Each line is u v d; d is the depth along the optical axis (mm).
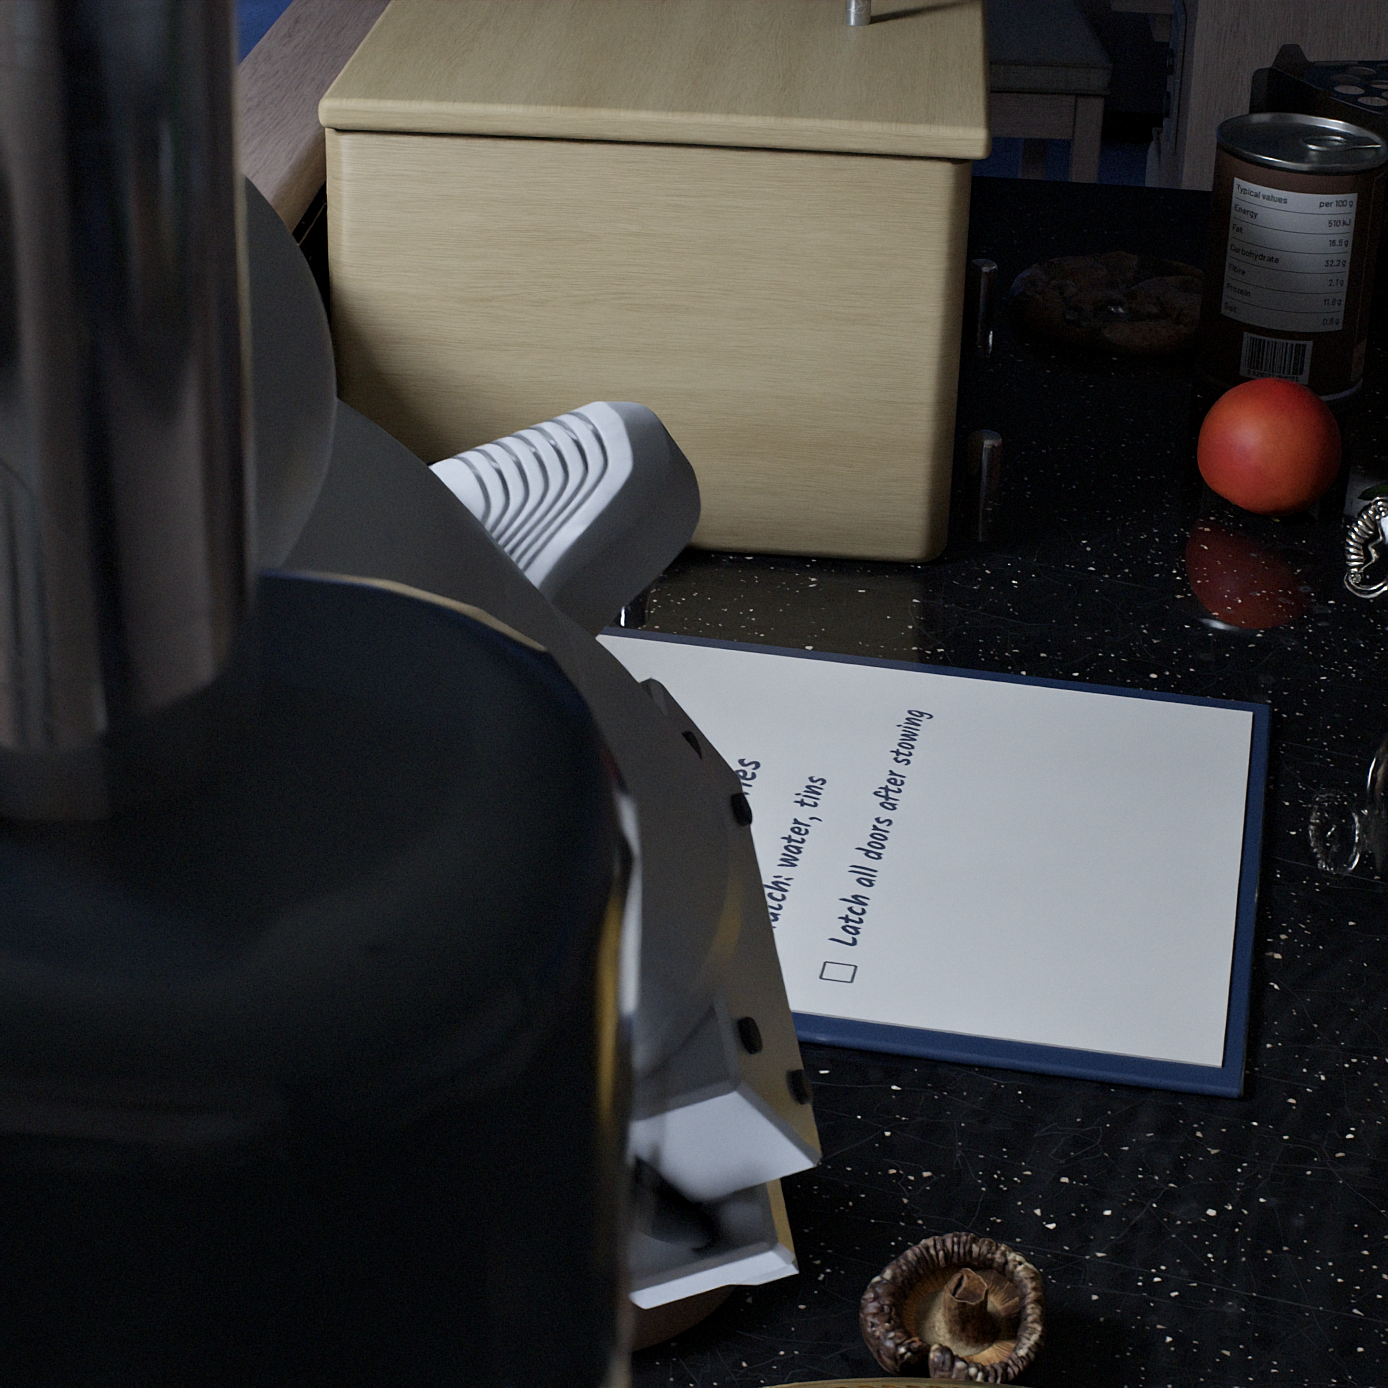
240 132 1117
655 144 1010
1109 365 1264
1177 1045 802
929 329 1032
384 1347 123
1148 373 1257
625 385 1053
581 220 1024
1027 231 1418
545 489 473
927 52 1077
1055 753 947
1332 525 1122
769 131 999
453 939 122
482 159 1017
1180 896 871
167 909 120
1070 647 1025
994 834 901
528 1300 129
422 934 121
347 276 1042
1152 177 3037
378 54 1059
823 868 882
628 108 1003
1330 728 976
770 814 909
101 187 113
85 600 121
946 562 1083
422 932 121
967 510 1125
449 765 131
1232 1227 738
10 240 113
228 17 117
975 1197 748
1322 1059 805
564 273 1034
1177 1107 784
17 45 109
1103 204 1460
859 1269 722
